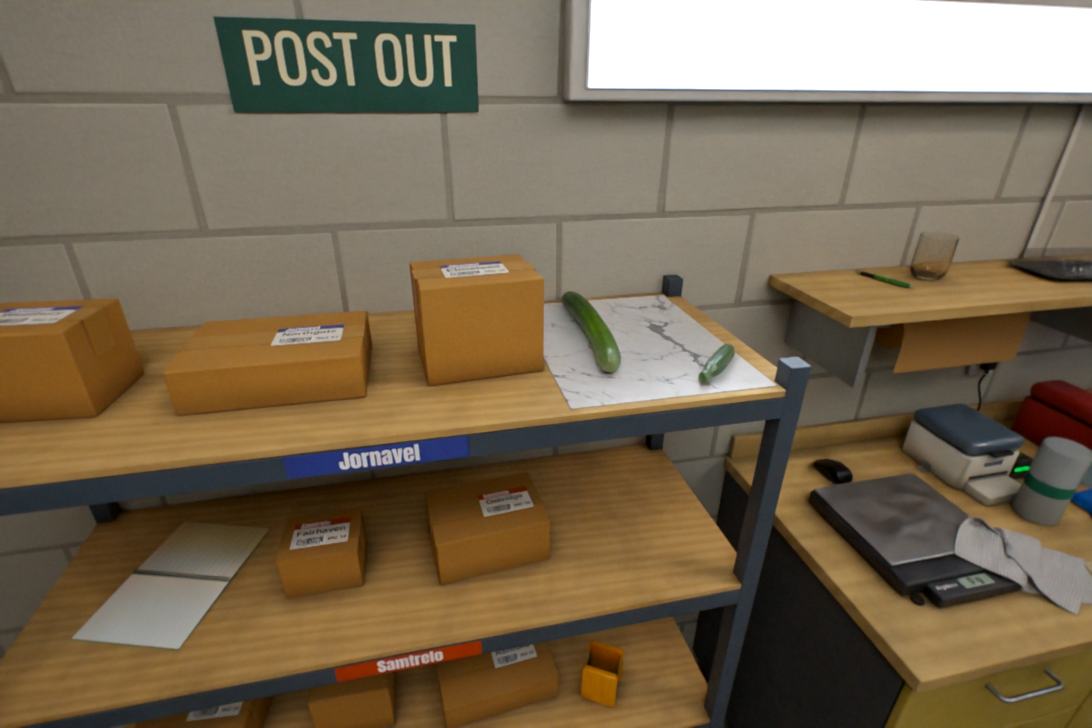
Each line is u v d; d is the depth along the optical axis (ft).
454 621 3.178
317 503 4.074
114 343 2.699
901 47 3.608
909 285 4.029
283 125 3.192
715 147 3.809
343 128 3.266
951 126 4.143
